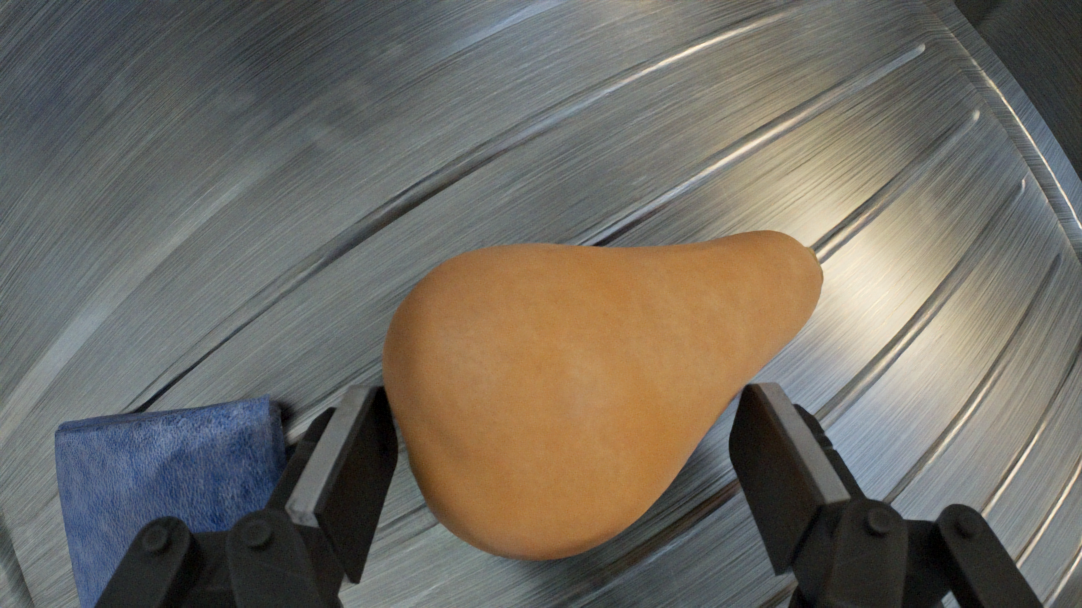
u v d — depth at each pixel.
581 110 0.153
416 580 0.123
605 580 0.120
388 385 0.084
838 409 0.128
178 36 0.125
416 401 0.073
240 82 0.158
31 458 0.130
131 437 0.122
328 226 0.148
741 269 0.099
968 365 0.131
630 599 0.121
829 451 0.076
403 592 0.122
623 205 0.146
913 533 0.055
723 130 0.152
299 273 0.142
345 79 0.154
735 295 0.093
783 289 0.101
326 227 0.148
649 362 0.075
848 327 0.136
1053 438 0.120
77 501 0.116
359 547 0.073
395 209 0.146
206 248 0.148
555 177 0.149
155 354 0.140
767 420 0.083
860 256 0.141
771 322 0.097
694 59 0.159
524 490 0.067
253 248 0.147
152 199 0.148
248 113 0.153
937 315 0.135
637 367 0.073
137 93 0.131
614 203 0.147
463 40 0.161
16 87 0.083
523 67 0.159
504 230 0.146
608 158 0.150
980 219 0.143
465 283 0.078
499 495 0.068
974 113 0.153
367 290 0.143
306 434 0.082
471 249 0.145
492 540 0.073
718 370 0.086
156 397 0.135
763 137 0.148
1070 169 0.142
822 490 0.063
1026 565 0.109
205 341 0.138
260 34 0.154
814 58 0.159
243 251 0.147
